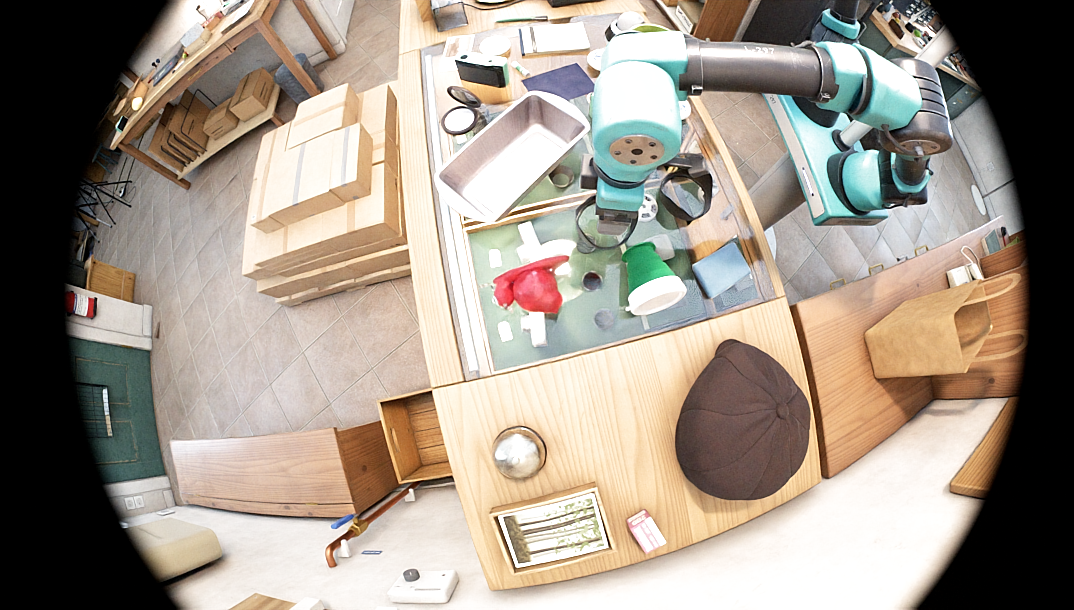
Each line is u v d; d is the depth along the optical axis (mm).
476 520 483
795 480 475
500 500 490
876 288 560
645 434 506
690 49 261
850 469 479
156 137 1262
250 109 1557
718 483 388
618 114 261
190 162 1605
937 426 396
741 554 405
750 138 1647
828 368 532
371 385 1431
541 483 495
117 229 1760
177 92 1018
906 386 511
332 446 950
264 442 949
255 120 1618
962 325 381
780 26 1261
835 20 494
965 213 1557
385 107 1148
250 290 1541
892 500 314
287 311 1510
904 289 556
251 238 1181
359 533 721
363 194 1049
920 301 474
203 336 1496
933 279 558
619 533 474
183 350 1479
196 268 1590
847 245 1511
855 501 377
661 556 486
